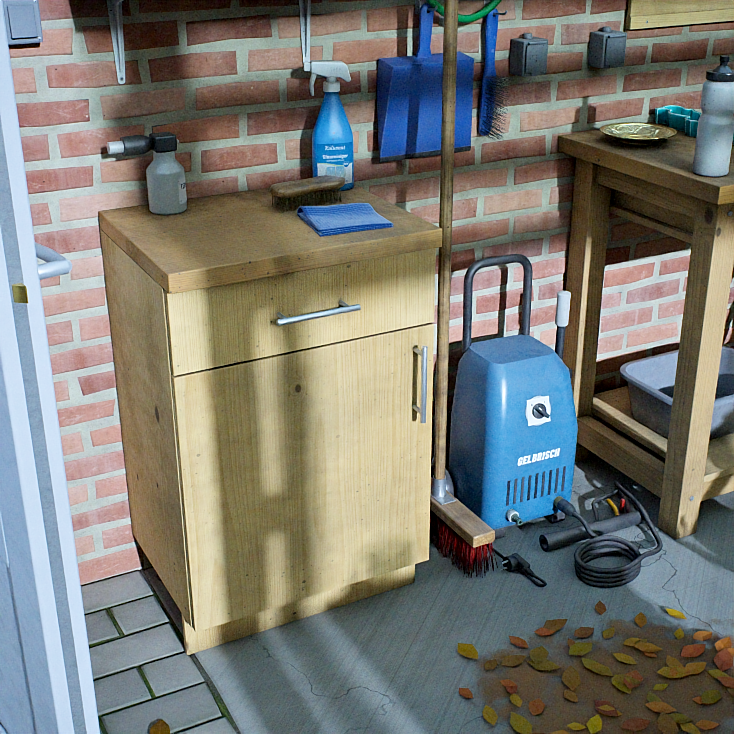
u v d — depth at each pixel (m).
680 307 3.162
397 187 2.577
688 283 2.502
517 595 2.519
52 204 2.217
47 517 1.433
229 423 2.094
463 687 2.238
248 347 2.053
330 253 2.039
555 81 2.678
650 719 2.143
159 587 2.552
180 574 2.244
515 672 2.270
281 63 2.333
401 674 2.274
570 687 2.225
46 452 1.401
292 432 2.170
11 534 1.490
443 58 2.271
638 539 2.726
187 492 2.107
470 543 2.545
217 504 2.149
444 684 2.246
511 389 2.587
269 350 2.077
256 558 2.241
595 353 2.957
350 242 2.059
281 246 2.039
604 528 2.722
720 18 2.814
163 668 2.296
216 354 2.027
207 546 2.174
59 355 2.337
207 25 2.228
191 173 2.332
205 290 1.970
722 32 2.867
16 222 1.279
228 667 2.296
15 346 1.329
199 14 2.217
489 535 2.548
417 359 2.249
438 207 2.651
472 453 2.681
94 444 2.452
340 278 2.093
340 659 2.318
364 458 2.278
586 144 2.646
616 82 2.762
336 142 2.336
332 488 2.267
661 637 2.380
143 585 2.562
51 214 2.224
